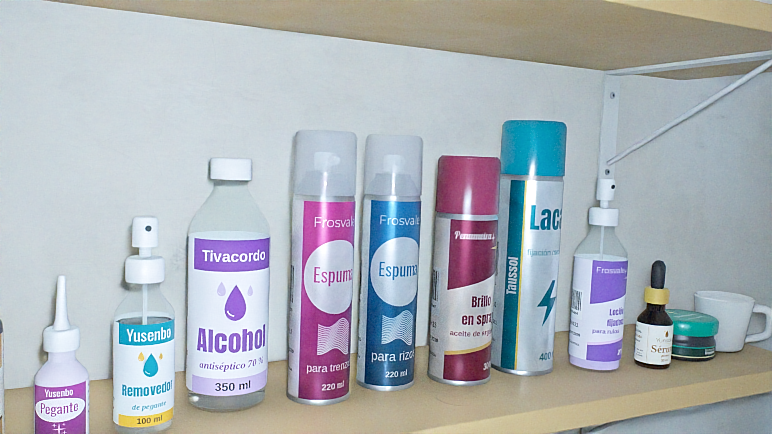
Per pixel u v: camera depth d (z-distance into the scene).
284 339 0.668
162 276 0.481
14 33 0.539
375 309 0.586
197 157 0.613
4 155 0.544
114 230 0.587
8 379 0.561
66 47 0.557
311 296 0.543
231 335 0.520
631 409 0.608
